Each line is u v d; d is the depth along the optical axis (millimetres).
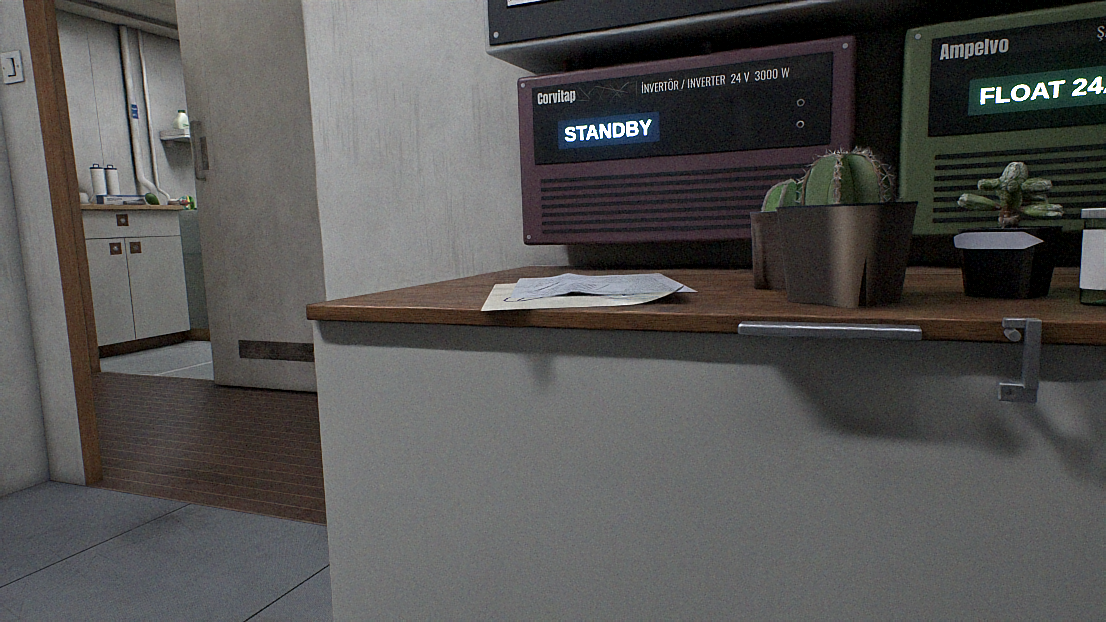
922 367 593
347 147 1545
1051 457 566
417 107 1463
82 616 1358
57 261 1974
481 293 888
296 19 2844
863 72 1133
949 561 604
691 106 1082
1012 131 929
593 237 1173
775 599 668
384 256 1544
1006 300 660
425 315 767
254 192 3049
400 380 806
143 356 4146
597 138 1146
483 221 1437
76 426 2036
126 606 1386
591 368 711
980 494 589
